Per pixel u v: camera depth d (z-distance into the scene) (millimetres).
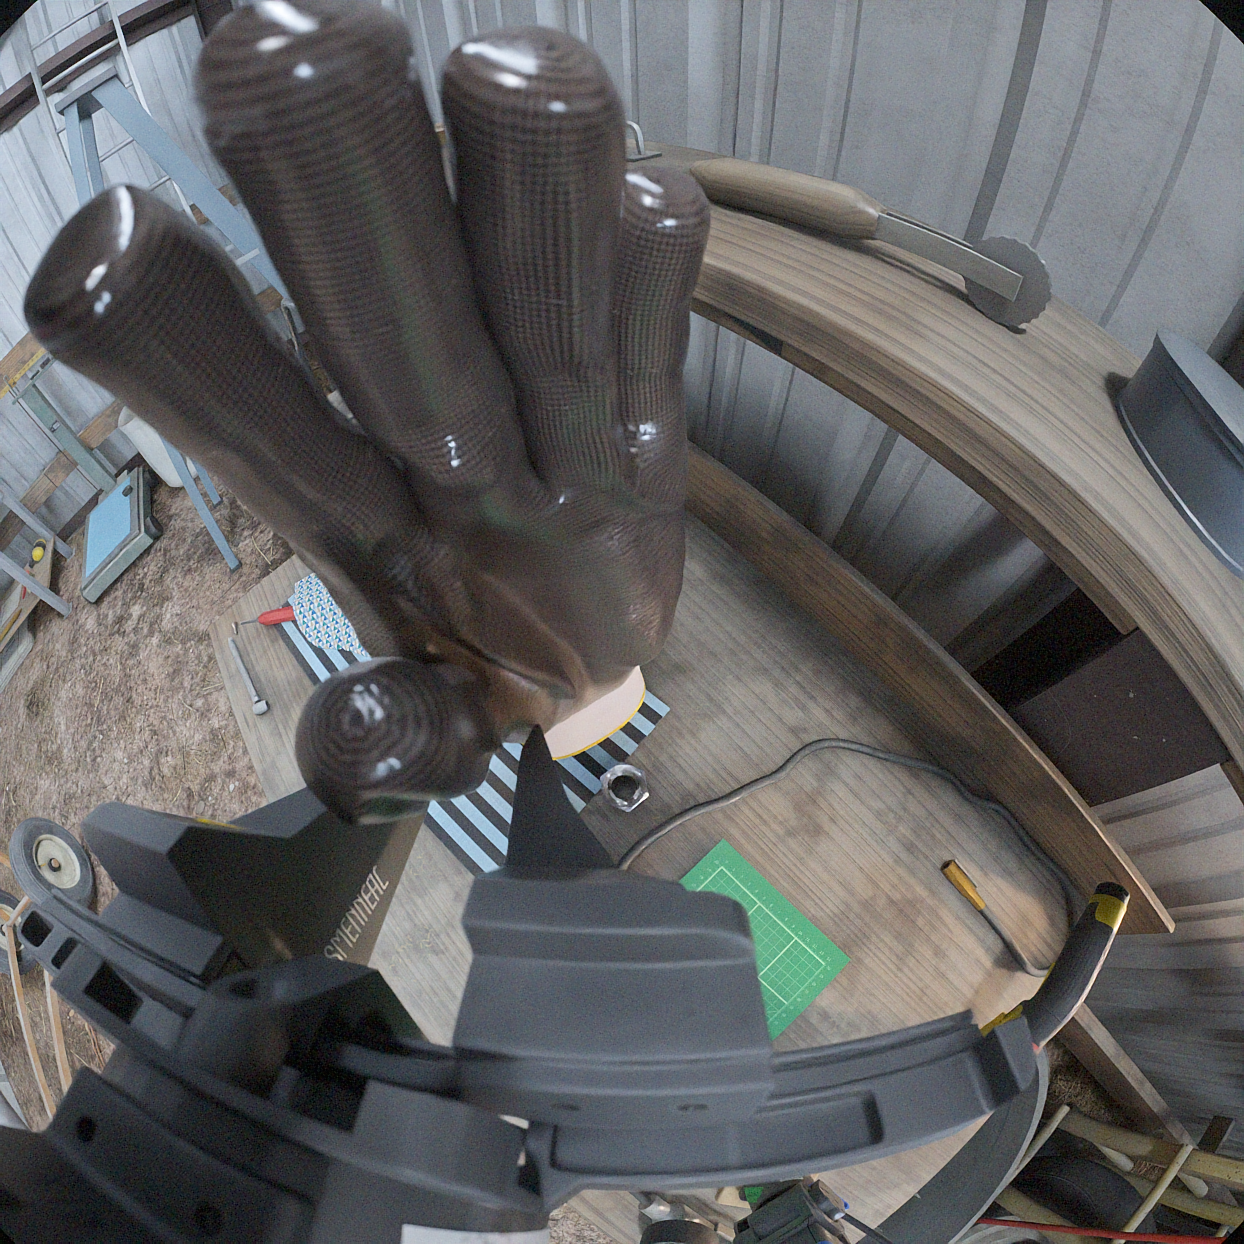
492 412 59
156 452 1701
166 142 527
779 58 270
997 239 115
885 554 676
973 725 409
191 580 1670
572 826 77
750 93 327
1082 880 353
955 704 417
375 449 62
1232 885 305
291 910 66
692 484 563
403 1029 53
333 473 54
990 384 119
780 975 373
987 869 398
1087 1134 375
